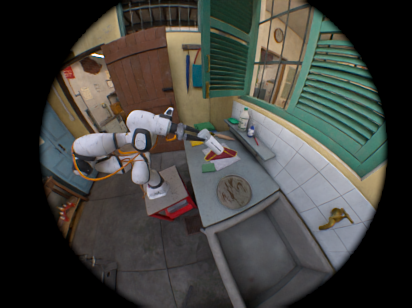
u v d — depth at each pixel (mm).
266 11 576
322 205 251
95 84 1336
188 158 741
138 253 544
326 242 184
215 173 637
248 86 697
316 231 253
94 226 570
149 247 627
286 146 442
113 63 585
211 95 545
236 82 584
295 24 626
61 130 493
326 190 241
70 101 497
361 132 119
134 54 621
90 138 200
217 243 324
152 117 300
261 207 446
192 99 1435
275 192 517
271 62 427
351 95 123
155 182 561
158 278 399
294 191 416
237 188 548
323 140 267
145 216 893
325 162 247
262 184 561
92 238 448
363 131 112
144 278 361
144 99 1051
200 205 468
